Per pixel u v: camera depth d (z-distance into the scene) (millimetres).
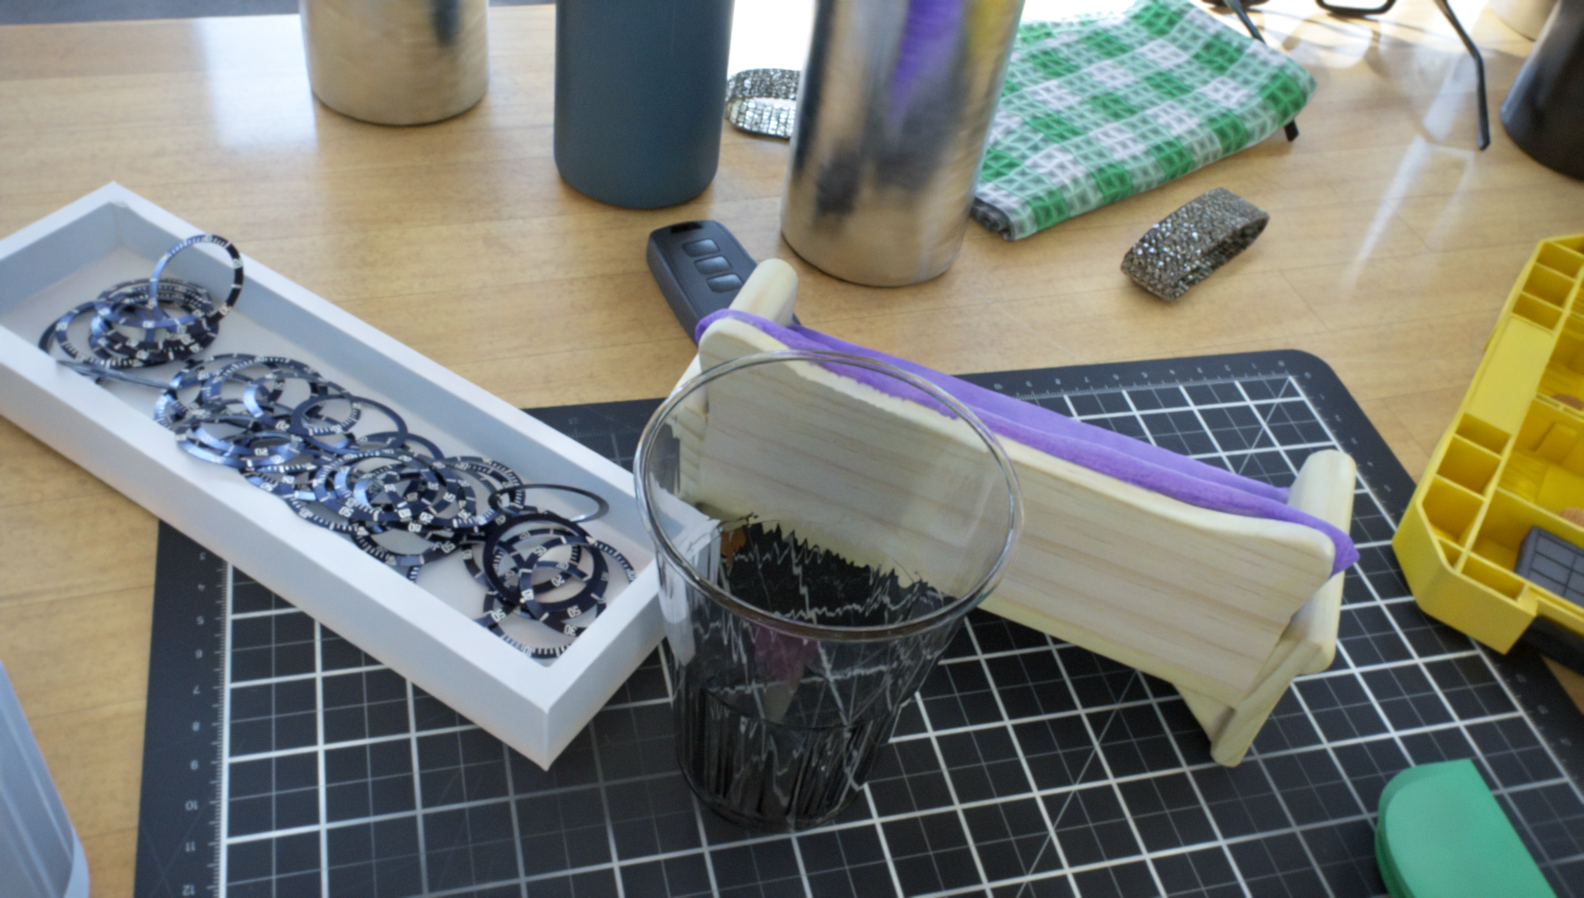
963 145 553
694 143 593
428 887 384
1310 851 430
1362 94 772
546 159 628
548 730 401
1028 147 654
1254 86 709
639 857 398
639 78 561
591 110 576
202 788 395
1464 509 519
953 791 427
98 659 422
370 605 415
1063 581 420
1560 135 729
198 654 425
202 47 652
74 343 495
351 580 415
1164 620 416
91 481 468
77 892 355
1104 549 406
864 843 411
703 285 554
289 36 668
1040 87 690
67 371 457
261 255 558
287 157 604
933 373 490
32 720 406
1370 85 780
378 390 497
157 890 374
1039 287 611
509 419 469
